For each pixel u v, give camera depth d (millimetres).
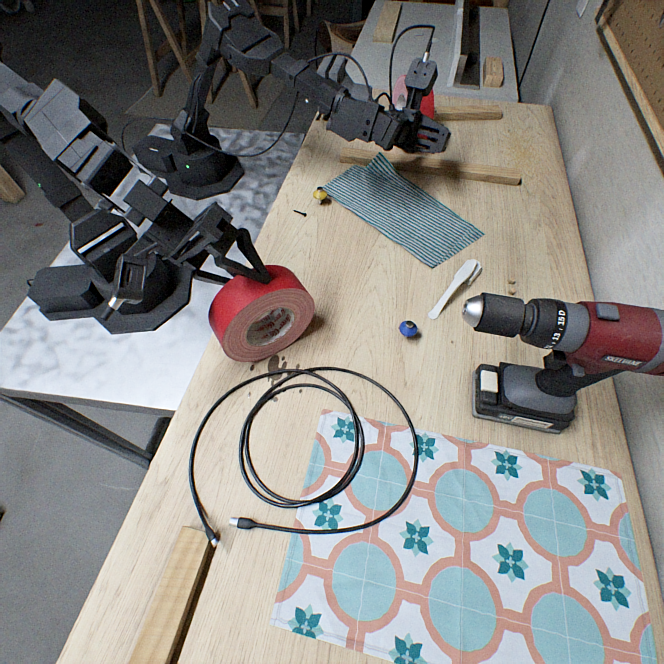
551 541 434
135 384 636
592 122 765
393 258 689
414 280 659
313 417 520
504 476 474
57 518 1251
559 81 988
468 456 488
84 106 378
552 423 480
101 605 403
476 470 478
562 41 1022
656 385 470
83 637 388
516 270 672
